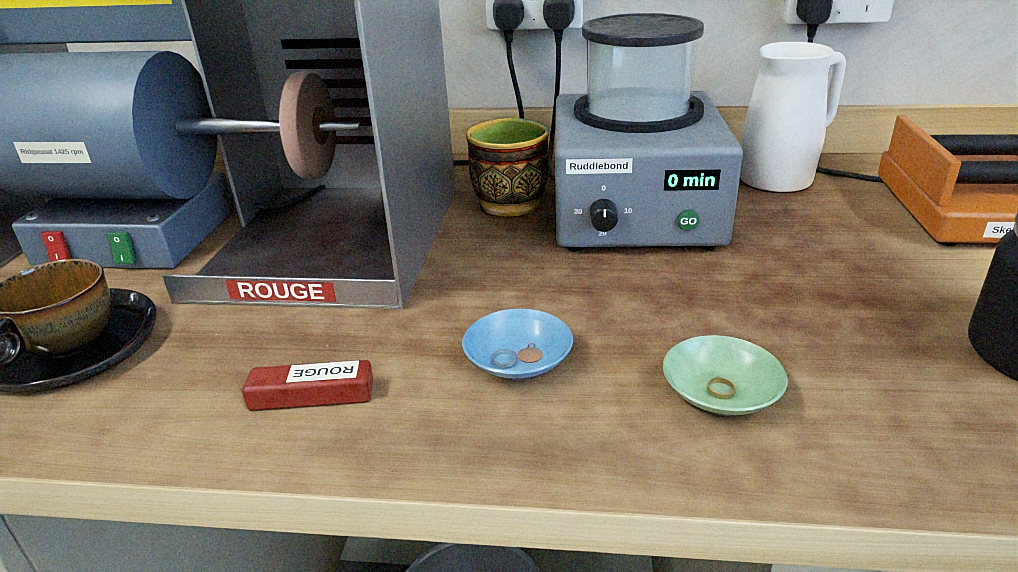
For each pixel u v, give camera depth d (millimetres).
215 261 705
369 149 826
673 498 426
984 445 452
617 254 691
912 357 533
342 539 1371
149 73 647
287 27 762
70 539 649
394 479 448
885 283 625
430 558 1157
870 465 442
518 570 1166
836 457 449
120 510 466
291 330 600
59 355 564
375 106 530
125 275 696
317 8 749
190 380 546
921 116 859
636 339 568
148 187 666
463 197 825
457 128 932
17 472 468
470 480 445
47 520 621
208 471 461
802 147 765
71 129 633
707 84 883
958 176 667
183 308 638
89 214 704
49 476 463
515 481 443
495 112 915
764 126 770
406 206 624
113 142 633
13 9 683
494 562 1189
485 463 457
